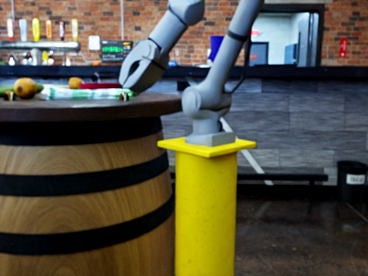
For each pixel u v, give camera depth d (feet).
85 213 2.856
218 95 2.715
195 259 2.791
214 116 2.748
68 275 2.847
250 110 9.744
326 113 9.691
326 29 18.850
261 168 9.991
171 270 3.718
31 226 2.782
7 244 2.800
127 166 3.051
